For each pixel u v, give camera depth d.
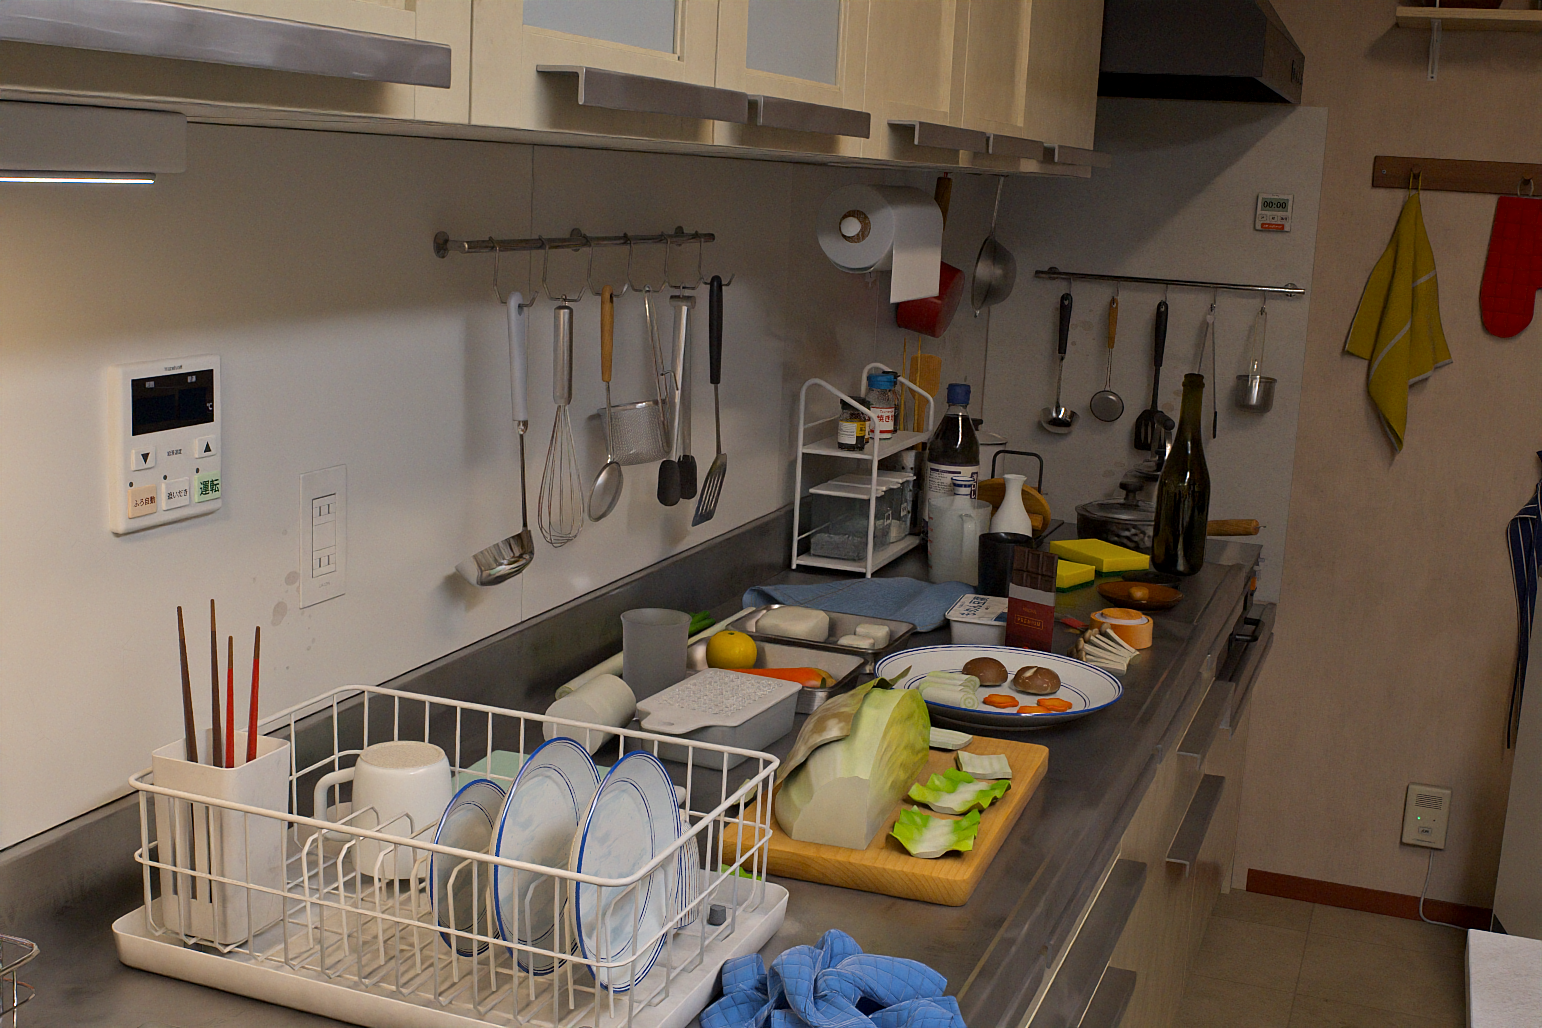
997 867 1.549
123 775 1.353
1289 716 3.667
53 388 1.239
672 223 2.192
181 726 1.413
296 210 1.479
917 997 1.231
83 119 0.912
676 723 1.734
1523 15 3.106
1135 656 2.236
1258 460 3.604
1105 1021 1.952
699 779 1.737
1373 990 3.297
